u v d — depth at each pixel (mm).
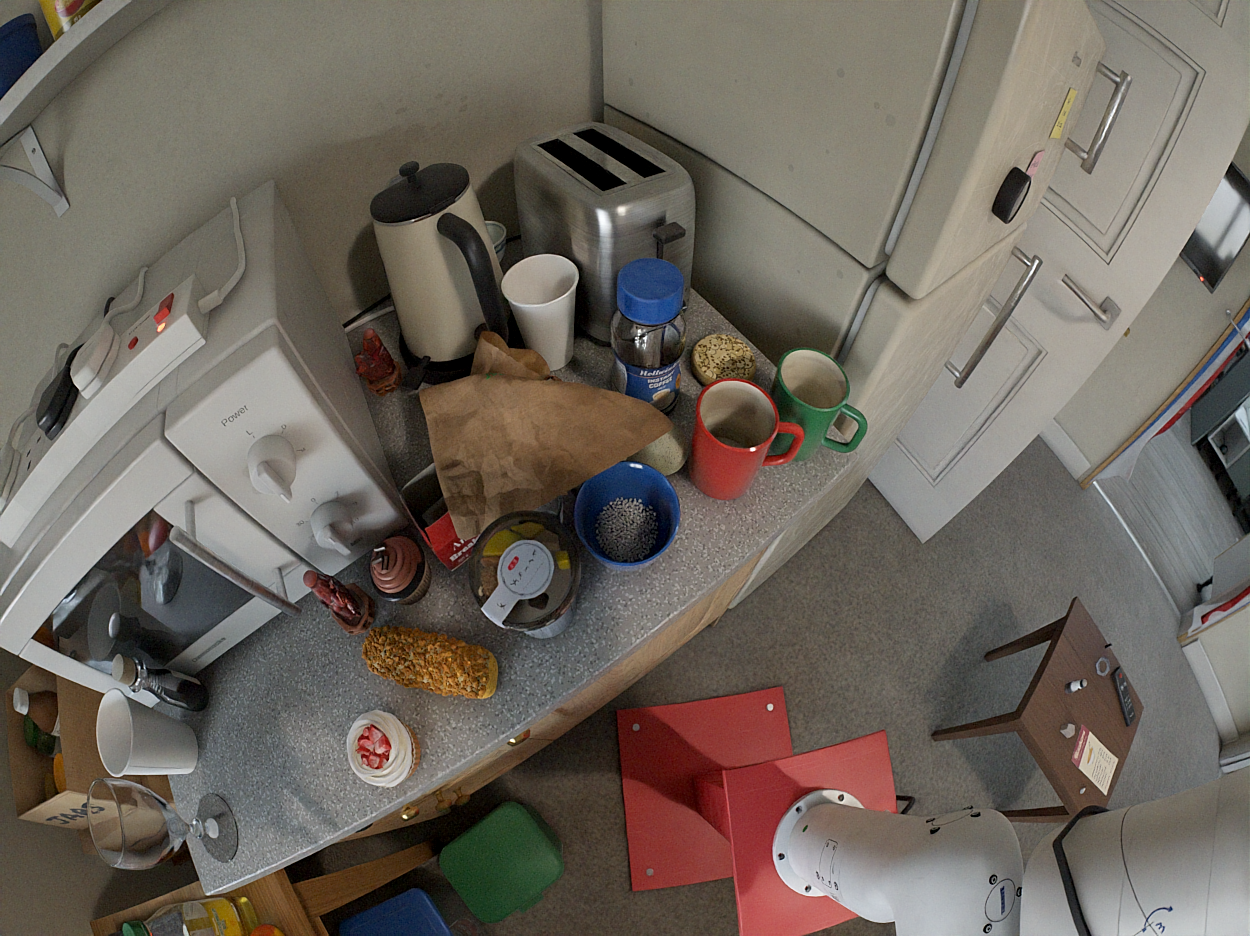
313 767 337
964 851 180
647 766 1109
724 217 586
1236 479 1378
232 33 273
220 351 239
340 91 433
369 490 385
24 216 163
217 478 260
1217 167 243
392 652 376
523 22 513
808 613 1332
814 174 430
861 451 819
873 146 353
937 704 1168
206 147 348
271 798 312
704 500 495
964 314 653
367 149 520
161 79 239
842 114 359
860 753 468
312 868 870
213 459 249
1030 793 969
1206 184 282
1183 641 1091
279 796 315
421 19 427
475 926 851
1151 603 1243
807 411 443
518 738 500
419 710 379
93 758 287
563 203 473
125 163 266
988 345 751
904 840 232
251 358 237
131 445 202
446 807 634
